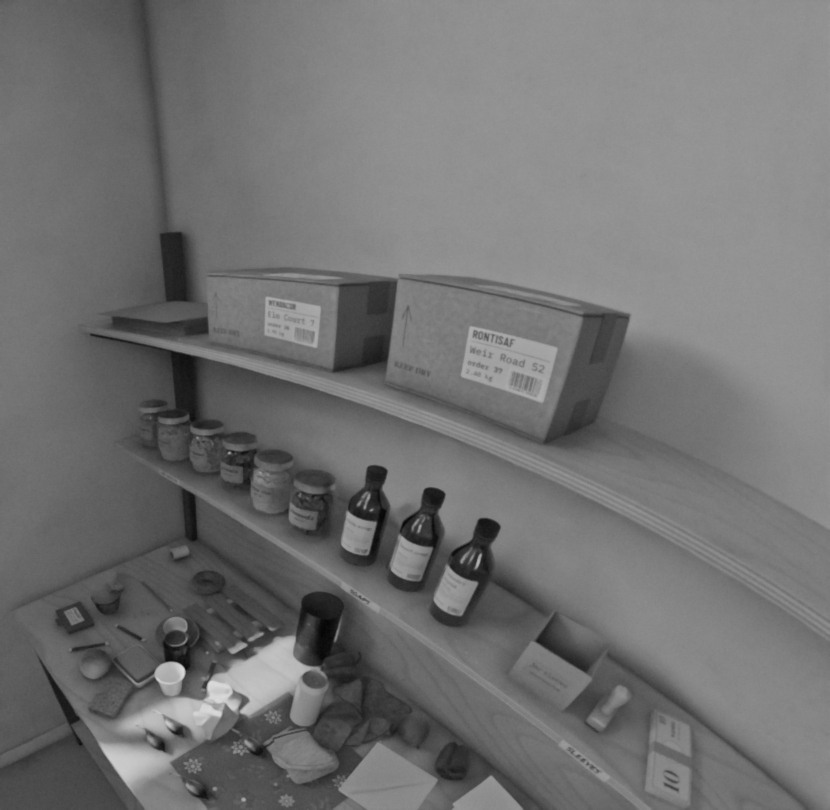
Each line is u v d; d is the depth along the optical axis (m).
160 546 1.739
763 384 0.299
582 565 0.631
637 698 0.534
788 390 0.275
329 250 0.729
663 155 0.249
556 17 0.214
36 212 0.867
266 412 1.127
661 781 0.426
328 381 0.565
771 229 0.204
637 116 0.240
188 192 0.901
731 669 0.450
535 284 0.484
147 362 1.262
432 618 0.707
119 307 1.118
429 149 0.471
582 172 0.338
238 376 1.140
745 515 0.292
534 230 0.438
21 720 1.925
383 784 0.936
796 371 0.258
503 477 0.694
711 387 0.357
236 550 1.497
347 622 1.193
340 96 0.505
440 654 0.668
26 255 0.924
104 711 1.158
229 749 1.066
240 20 0.502
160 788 1.012
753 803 0.370
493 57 0.308
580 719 0.532
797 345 0.244
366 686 1.146
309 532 0.874
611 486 0.338
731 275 0.270
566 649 0.588
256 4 0.457
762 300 0.255
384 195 0.578
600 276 0.405
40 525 1.421
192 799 0.985
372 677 1.170
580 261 0.414
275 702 1.148
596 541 0.594
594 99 0.262
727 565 0.260
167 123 0.803
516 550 0.733
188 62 0.645
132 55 0.681
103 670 1.228
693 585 0.475
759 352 0.286
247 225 0.838
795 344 0.246
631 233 0.340
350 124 0.531
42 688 1.873
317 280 0.524
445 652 0.657
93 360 1.181
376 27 0.376
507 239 0.476
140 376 1.280
